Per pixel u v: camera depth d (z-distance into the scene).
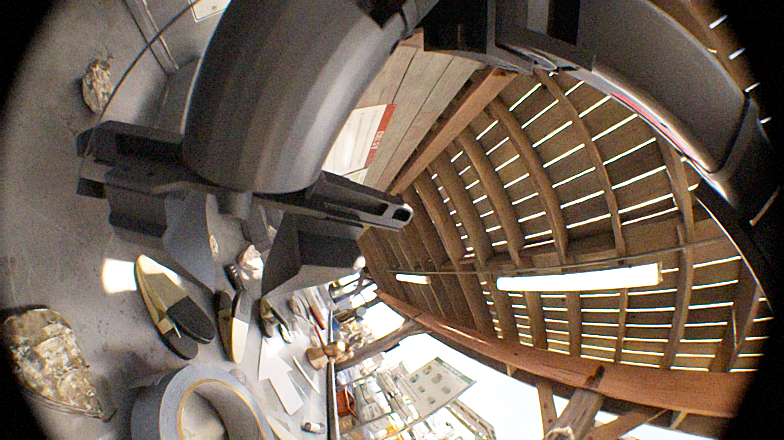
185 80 0.115
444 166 1.647
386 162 1.301
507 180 1.221
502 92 0.896
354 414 1.447
